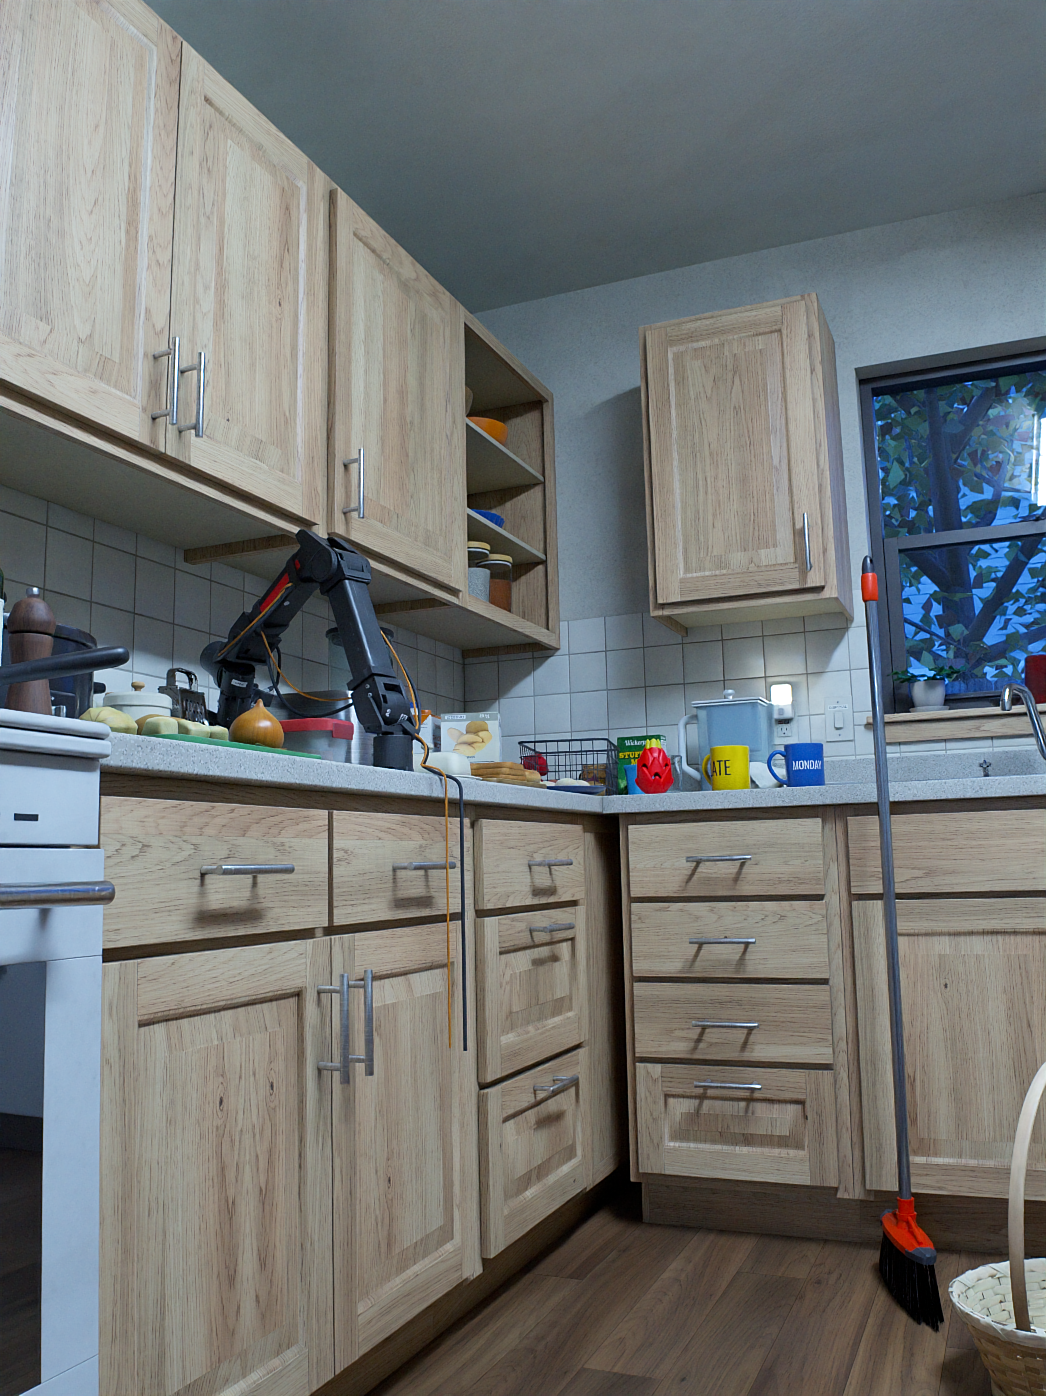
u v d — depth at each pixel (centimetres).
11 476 179.7
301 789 150.3
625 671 317.9
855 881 227.6
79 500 192.6
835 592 267.5
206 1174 124.4
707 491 280.9
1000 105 254.2
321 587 188.7
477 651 335.1
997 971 215.3
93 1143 104.7
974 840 219.8
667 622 294.0
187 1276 120.1
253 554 220.2
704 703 285.7
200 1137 124.1
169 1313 117.0
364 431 229.0
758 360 279.8
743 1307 195.8
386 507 235.1
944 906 220.5
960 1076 215.5
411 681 193.4
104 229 163.4
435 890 178.7
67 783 107.0
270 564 237.0
